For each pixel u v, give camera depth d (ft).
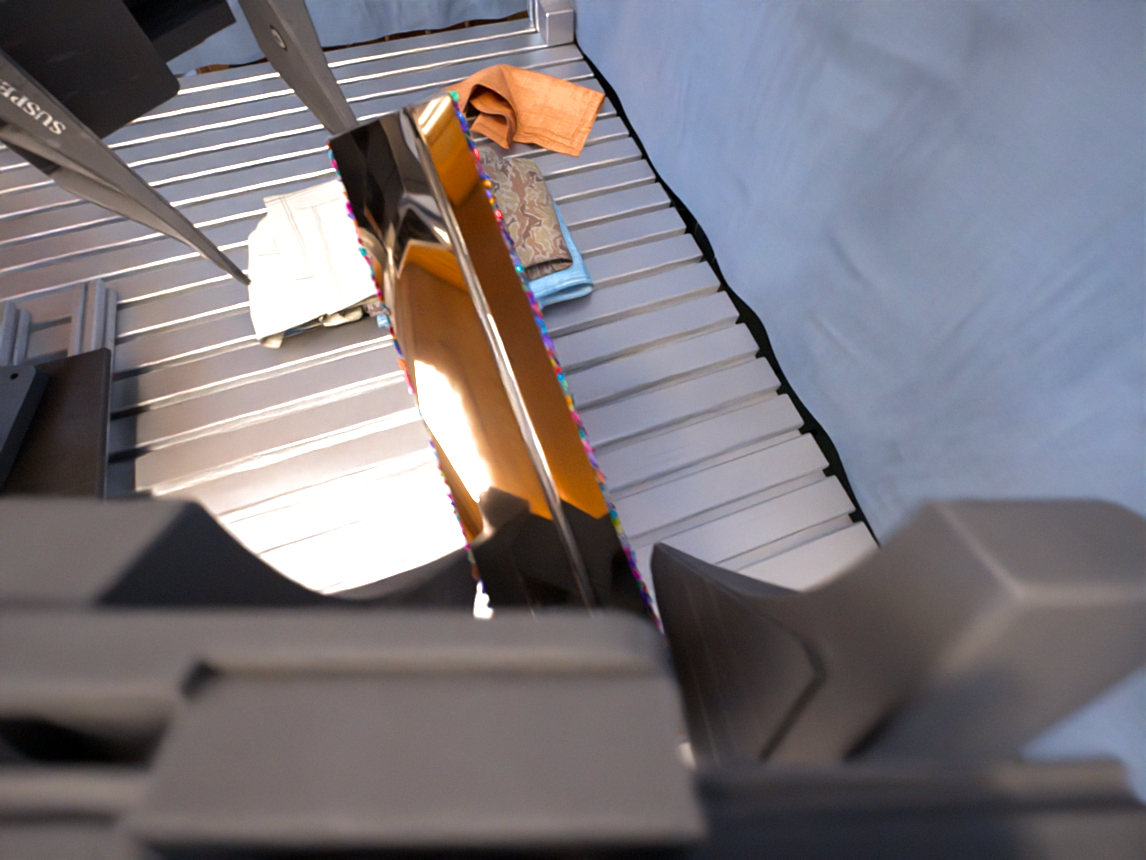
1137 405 0.589
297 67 0.561
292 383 1.249
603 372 1.287
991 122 0.657
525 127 1.689
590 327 1.394
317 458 1.165
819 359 1.146
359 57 1.854
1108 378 0.613
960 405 0.837
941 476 0.902
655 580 0.473
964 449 0.842
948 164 0.730
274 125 1.674
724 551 1.097
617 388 1.268
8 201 1.495
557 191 1.569
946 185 0.742
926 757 0.170
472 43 1.933
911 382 0.937
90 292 1.273
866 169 0.894
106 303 1.306
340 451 1.174
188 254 1.421
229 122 1.677
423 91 1.773
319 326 1.358
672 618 0.408
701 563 0.366
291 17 0.504
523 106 1.729
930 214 0.780
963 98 0.686
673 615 0.404
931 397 0.899
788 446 1.211
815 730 0.195
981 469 0.818
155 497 1.114
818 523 1.131
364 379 1.259
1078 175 0.591
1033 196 0.641
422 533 1.096
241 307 1.355
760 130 1.118
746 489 1.161
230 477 1.139
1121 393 0.602
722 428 1.227
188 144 1.623
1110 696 0.745
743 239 1.286
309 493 1.168
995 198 0.683
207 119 1.680
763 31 1.024
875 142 0.860
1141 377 0.579
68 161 0.495
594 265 1.442
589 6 1.738
